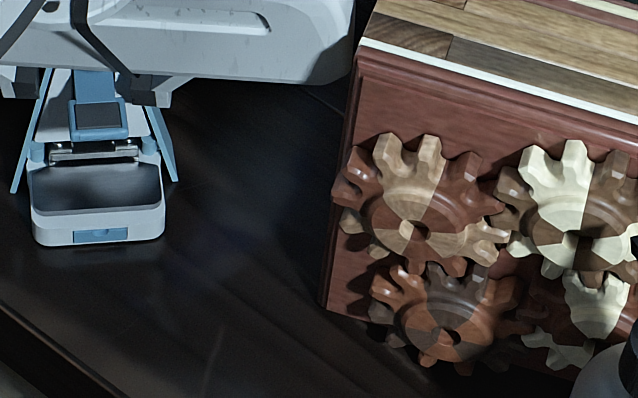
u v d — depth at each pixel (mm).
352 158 594
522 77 583
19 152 693
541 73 586
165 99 651
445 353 650
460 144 589
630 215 582
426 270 625
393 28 585
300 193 712
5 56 596
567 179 574
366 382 661
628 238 585
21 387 748
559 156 584
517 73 584
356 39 774
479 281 623
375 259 643
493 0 603
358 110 586
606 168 572
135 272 669
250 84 743
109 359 642
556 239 590
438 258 609
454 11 596
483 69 582
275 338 665
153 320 657
